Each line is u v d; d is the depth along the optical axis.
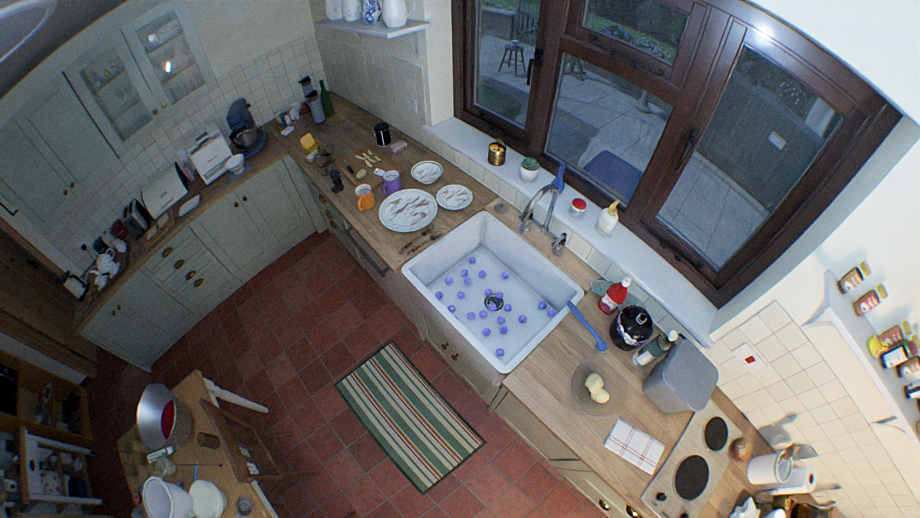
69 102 0.636
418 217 1.419
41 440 0.789
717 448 0.807
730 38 0.440
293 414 1.799
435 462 1.661
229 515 0.841
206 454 0.975
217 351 2.012
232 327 2.125
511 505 1.508
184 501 0.640
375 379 1.938
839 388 0.433
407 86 1.463
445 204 1.450
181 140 1.592
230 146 1.928
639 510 0.755
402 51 1.303
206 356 1.985
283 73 1.865
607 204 1.191
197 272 1.851
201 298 2.000
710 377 0.797
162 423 0.971
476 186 1.532
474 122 1.513
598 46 0.770
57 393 1.315
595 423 0.944
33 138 0.534
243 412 1.779
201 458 0.960
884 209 0.222
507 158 1.398
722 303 0.934
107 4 0.497
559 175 1.191
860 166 0.289
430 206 1.440
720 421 0.862
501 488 1.569
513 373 1.057
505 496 1.540
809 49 0.269
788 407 0.647
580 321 1.132
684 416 0.914
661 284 1.035
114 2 0.539
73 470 1.031
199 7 1.052
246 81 1.696
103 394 1.676
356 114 1.974
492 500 1.531
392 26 1.014
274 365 1.976
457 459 1.669
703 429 0.863
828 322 0.419
